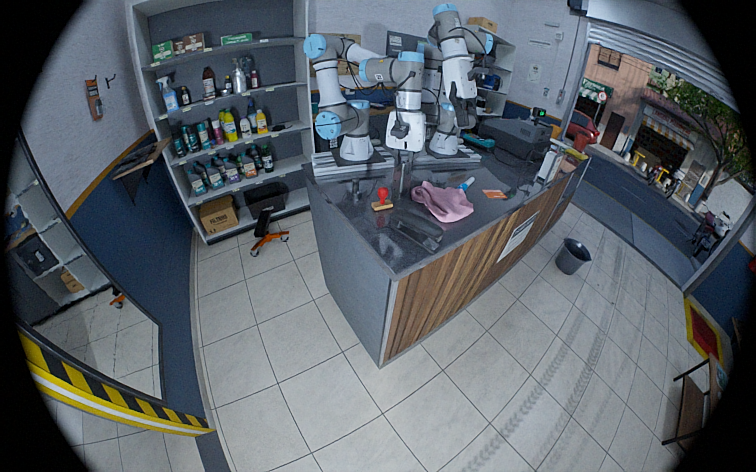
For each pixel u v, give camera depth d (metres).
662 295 1.348
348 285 0.858
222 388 0.883
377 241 0.526
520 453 0.690
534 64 2.310
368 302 0.715
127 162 0.694
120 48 0.542
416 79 0.445
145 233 0.867
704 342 0.756
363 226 0.565
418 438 0.812
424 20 1.764
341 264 0.833
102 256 0.474
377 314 0.681
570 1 1.319
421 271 0.559
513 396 0.942
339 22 1.433
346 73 1.774
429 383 1.035
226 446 0.656
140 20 0.525
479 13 1.961
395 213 0.539
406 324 0.753
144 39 0.635
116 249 0.576
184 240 1.451
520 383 0.994
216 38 1.017
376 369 1.090
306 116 1.628
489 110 2.788
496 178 0.845
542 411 0.844
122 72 0.625
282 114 1.706
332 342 1.194
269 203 1.834
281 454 0.695
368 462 0.716
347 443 0.782
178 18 0.751
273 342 1.149
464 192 0.730
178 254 1.258
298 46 1.314
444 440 0.798
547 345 1.160
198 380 0.830
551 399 0.887
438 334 1.262
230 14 0.956
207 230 1.607
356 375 1.058
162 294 0.870
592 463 0.522
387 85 2.088
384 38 1.726
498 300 1.451
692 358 0.715
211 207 1.625
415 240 0.524
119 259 0.583
